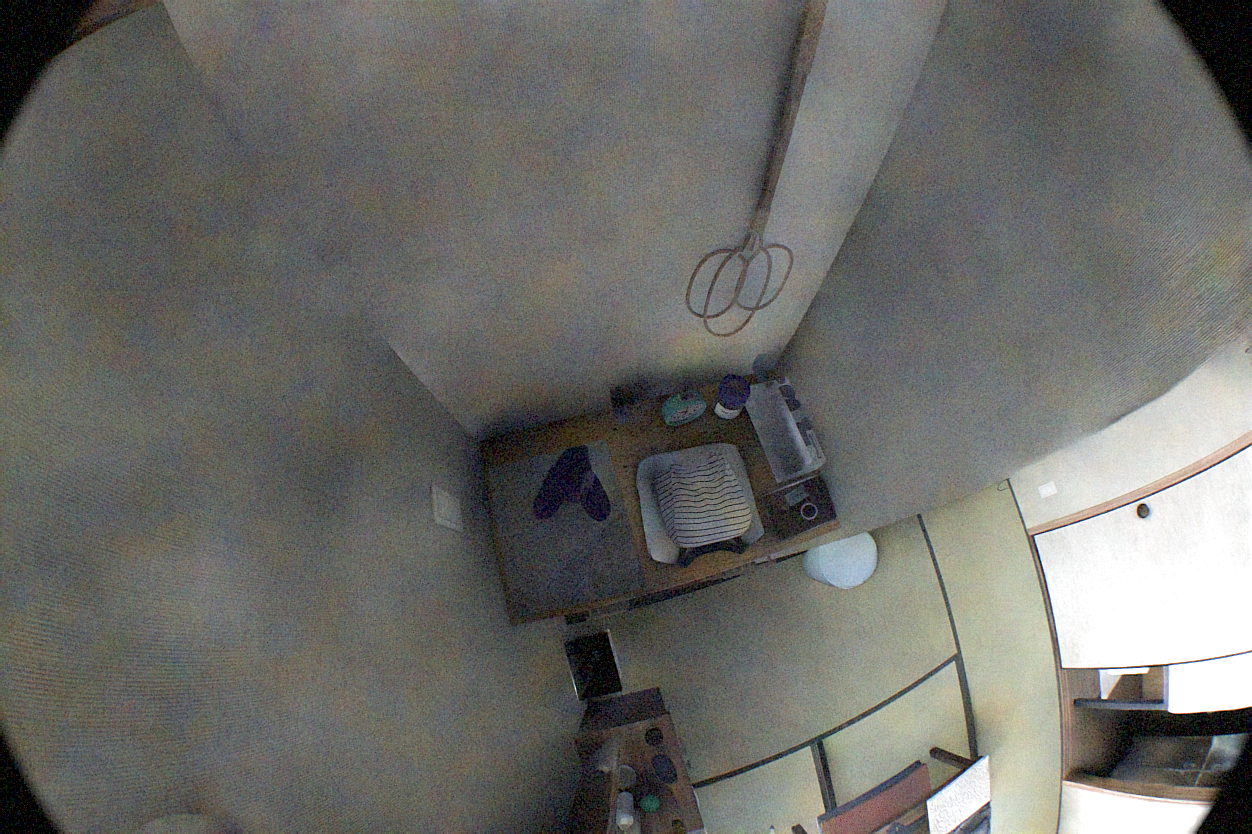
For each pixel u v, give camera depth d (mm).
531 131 340
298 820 135
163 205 129
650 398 970
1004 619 1359
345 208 338
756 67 305
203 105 134
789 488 874
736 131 388
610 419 950
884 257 528
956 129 291
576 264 547
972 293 382
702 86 326
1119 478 888
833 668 1375
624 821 726
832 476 875
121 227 93
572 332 693
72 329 67
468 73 258
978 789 779
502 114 312
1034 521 1471
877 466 696
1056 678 1152
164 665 102
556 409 942
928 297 465
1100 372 218
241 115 178
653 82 314
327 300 397
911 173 401
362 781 224
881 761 1173
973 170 299
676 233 536
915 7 198
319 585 291
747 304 743
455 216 411
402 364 614
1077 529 1172
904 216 451
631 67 294
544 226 468
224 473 206
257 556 223
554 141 359
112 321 101
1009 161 243
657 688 1318
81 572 63
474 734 470
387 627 380
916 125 347
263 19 110
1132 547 798
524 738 643
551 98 310
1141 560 731
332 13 145
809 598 1500
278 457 278
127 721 56
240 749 128
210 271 197
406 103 262
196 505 171
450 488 719
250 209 241
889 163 431
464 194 387
